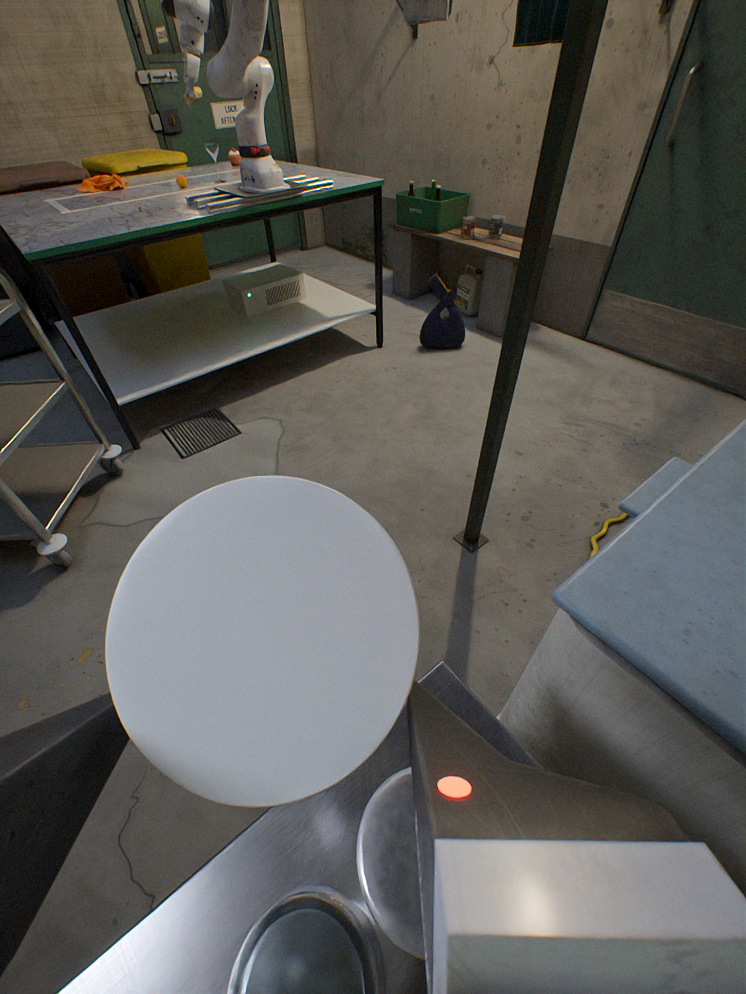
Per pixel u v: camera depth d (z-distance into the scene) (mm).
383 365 2432
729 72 1615
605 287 2309
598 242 2235
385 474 1783
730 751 349
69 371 2538
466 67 2355
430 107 2629
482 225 2717
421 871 81
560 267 2450
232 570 108
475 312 2826
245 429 2049
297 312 2445
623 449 1832
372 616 105
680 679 372
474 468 1786
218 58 1480
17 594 1438
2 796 76
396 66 2683
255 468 1844
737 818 372
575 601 429
